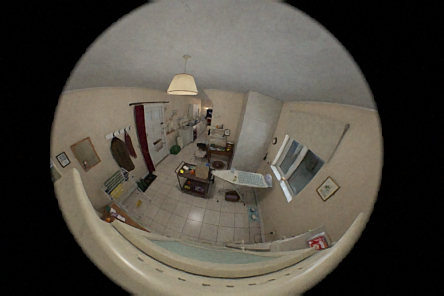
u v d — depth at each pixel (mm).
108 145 831
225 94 2021
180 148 3636
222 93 2017
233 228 1308
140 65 400
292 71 351
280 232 756
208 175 1700
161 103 2115
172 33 154
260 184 1401
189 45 306
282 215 914
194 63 615
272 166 1728
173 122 3141
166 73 802
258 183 1415
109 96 572
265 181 1509
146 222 1024
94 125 469
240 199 1986
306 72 258
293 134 1079
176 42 247
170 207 1512
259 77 743
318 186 507
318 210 388
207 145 3154
